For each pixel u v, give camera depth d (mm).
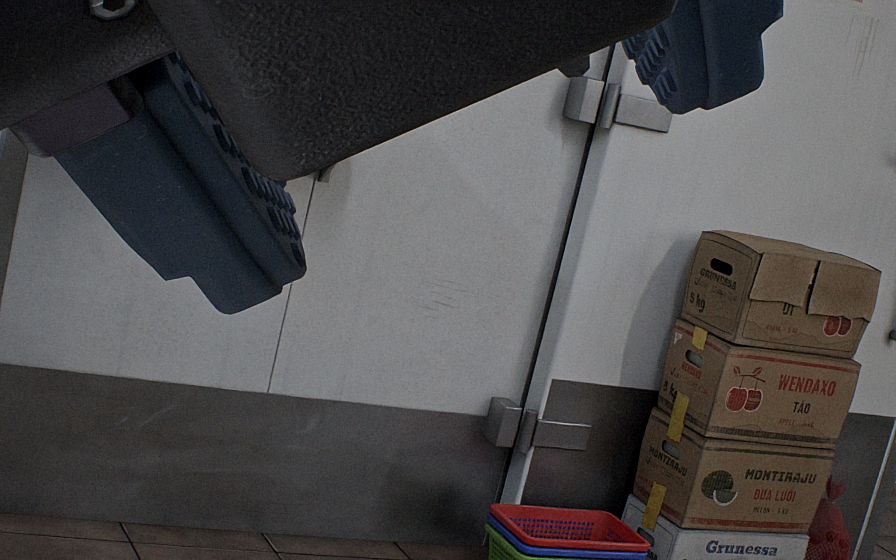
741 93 168
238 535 3055
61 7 112
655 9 100
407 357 3134
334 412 3095
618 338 3232
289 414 3056
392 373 3130
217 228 154
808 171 3324
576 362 3204
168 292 2893
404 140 3009
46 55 116
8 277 2761
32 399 2833
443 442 3216
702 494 3106
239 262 160
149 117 136
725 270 3231
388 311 3090
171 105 137
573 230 3175
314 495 3125
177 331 2920
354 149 102
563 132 3147
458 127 3049
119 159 139
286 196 180
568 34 99
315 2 88
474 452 3253
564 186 3180
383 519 3205
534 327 3238
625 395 3275
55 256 2787
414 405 3170
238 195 152
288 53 91
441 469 3231
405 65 96
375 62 95
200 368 2959
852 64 3300
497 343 3211
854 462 3599
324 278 3016
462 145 3062
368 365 3103
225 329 2959
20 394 2821
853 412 3556
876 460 3628
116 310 2861
